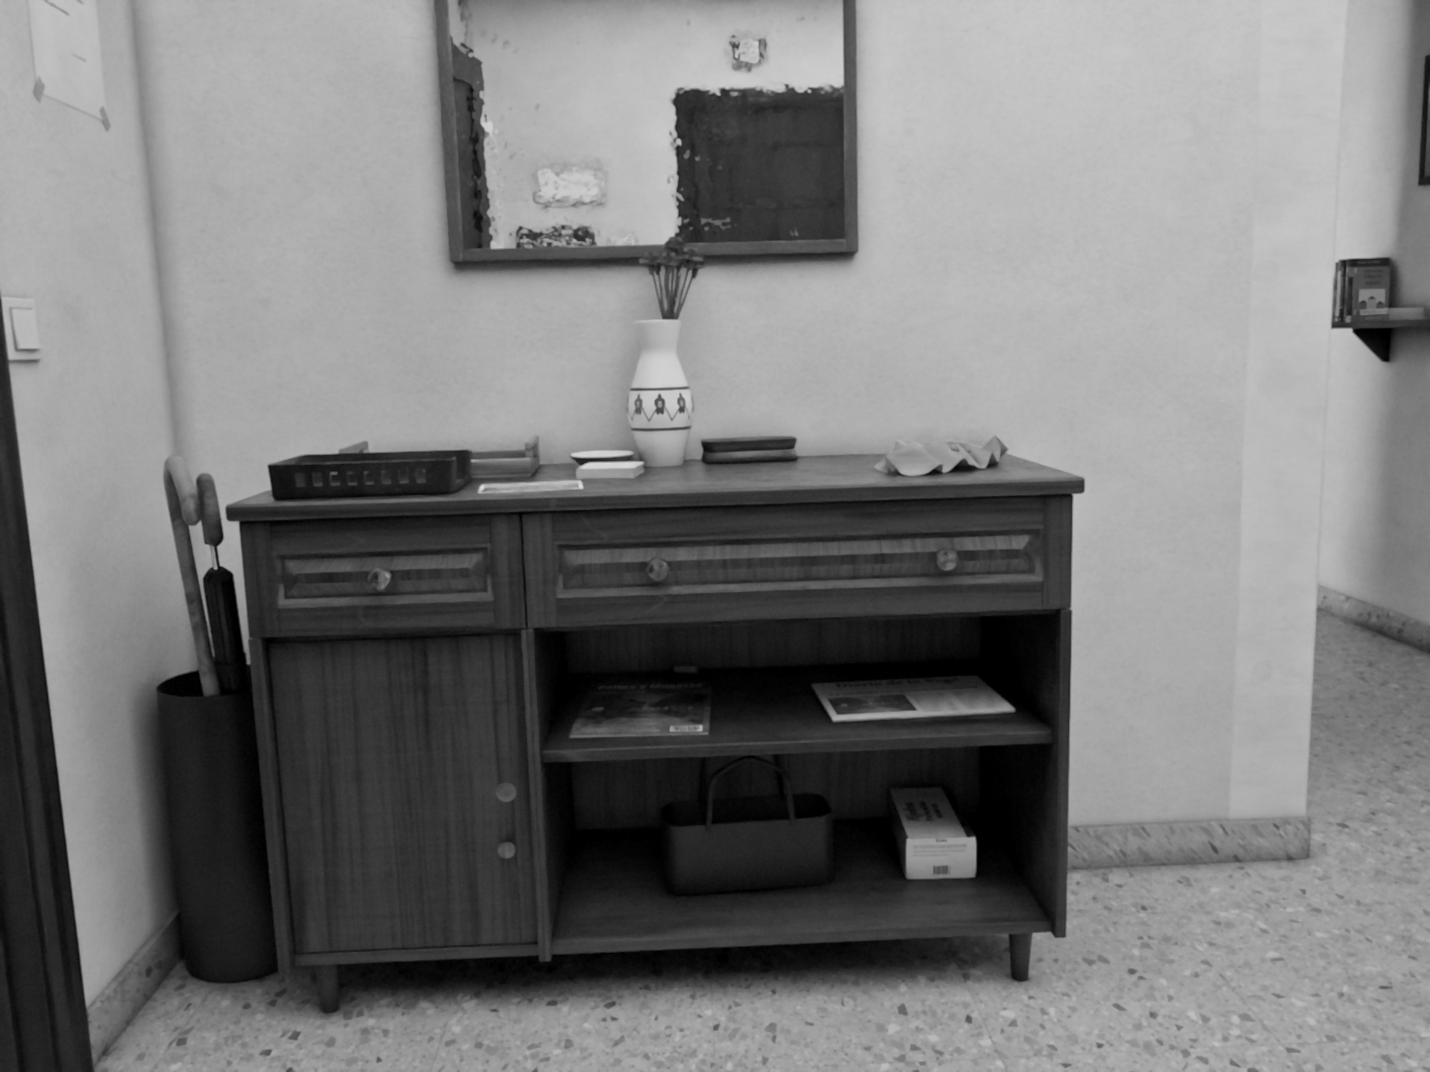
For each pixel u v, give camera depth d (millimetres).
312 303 2064
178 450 2094
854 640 2183
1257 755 2258
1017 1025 1755
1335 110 2078
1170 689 2231
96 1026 1724
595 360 2097
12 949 1598
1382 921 2033
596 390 2105
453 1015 1824
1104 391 2139
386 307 2070
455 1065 1695
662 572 1661
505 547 1679
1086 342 2125
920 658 2193
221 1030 1801
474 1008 1842
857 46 2032
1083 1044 1703
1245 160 2085
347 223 2045
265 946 1947
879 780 2227
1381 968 1883
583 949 1799
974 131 2061
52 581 1667
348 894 1772
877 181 2068
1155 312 2121
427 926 1785
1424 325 3463
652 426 1981
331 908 1775
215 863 1902
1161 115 2068
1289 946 1959
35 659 1592
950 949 1980
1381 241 3910
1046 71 2050
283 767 1739
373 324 2073
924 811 2076
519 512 1680
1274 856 2279
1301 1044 1688
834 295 2095
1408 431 3800
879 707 1892
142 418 1965
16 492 1558
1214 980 1862
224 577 1797
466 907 1783
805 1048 1712
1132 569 2193
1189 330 2128
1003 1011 1792
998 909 1863
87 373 1786
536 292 2075
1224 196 2094
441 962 1985
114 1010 1779
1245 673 2232
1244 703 2241
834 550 1701
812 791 2226
